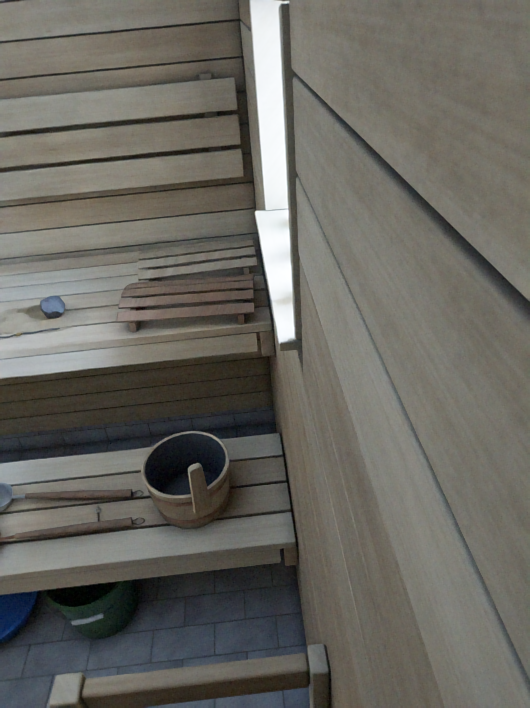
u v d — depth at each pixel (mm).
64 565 1339
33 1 1432
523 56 110
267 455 1603
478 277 145
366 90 235
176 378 2235
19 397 2228
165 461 1491
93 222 1808
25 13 1447
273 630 1649
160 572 1382
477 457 157
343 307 348
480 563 163
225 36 1516
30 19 1456
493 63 122
